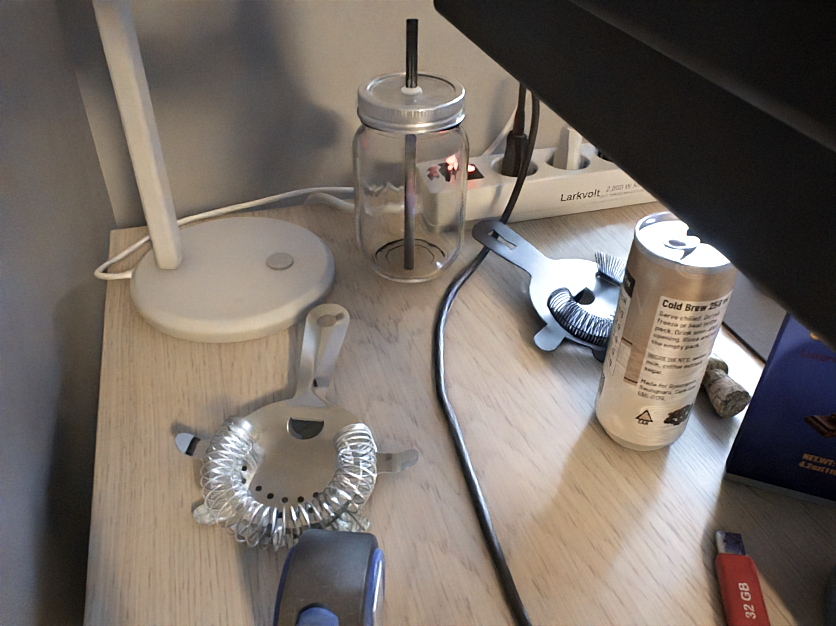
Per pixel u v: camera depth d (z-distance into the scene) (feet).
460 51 2.848
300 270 1.747
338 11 2.623
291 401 1.393
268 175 2.917
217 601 1.114
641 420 1.296
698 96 0.583
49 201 1.780
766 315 1.693
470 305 1.731
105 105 2.577
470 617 1.098
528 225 2.035
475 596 1.126
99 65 2.494
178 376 1.519
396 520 1.237
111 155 2.686
